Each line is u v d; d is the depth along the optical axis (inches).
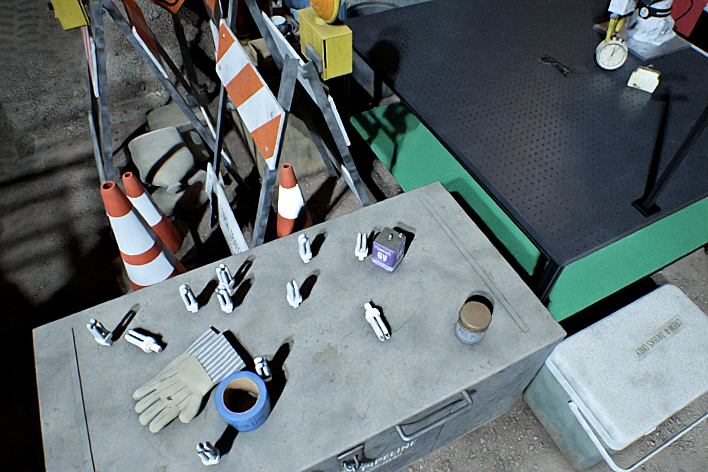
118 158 102.12
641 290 81.21
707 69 72.96
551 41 77.08
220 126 75.69
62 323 47.41
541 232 51.63
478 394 48.59
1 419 66.90
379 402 42.66
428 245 53.79
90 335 46.61
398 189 96.21
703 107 66.37
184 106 75.44
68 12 57.10
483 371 44.48
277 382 43.80
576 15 83.03
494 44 76.19
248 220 90.99
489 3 85.36
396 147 90.57
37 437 65.47
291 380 43.92
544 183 56.34
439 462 64.02
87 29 64.03
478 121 63.61
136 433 40.75
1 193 95.61
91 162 101.35
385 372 44.44
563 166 58.21
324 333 46.95
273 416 41.83
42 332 46.75
